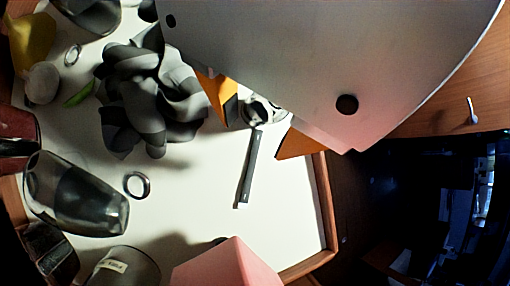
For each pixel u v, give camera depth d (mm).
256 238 171
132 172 128
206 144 173
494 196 912
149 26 150
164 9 52
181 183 153
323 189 204
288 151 99
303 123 65
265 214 182
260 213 180
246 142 191
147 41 156
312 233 200
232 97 111
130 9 153
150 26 150
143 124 115
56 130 90
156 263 114
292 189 202
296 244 188
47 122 82
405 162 1727
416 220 1762
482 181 1290
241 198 169
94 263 68
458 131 460
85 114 116
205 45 54
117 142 109
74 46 108
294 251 185
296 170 209
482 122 352
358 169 1360
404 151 1745
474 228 1100
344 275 1111
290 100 50
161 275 111
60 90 98
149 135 121
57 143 88
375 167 1460
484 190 1209
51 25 76
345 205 1241
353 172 1330
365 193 1355
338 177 1257
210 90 98
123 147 113
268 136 203
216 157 174
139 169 137
